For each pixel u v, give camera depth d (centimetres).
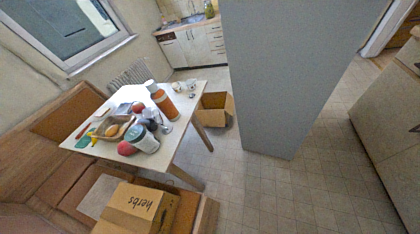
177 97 101.0
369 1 34.0
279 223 93.4
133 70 195.6
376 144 92.5
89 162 118.0
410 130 68.5
